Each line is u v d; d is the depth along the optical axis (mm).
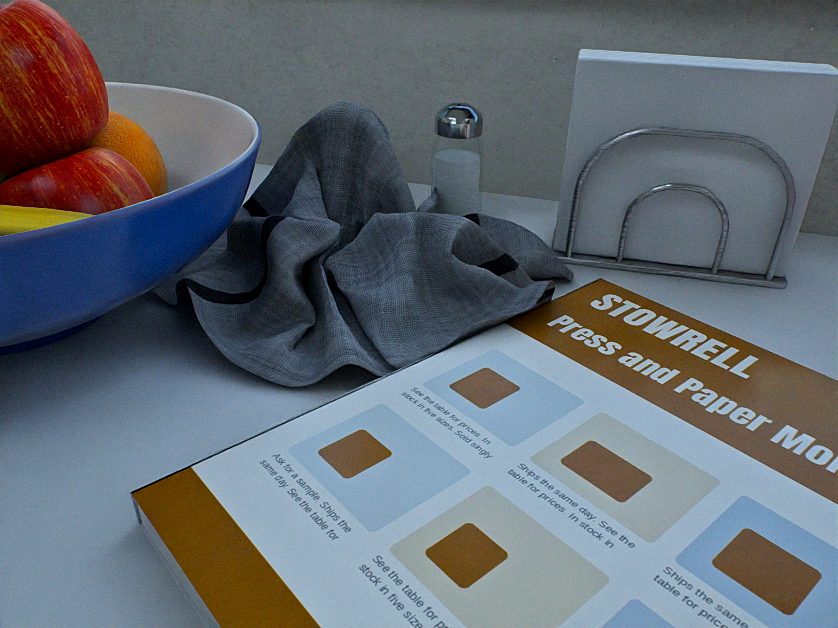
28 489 263
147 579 229
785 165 394
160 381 327
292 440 267
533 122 594
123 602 221
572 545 225
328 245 394
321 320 373
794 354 362
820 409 293
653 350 332
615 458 263
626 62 394
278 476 250
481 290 377
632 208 427
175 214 283
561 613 203
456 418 282
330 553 220
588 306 369
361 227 462
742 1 507
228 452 261
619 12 534
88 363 338
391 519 233
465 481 250
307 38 618
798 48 510
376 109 631
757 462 263
